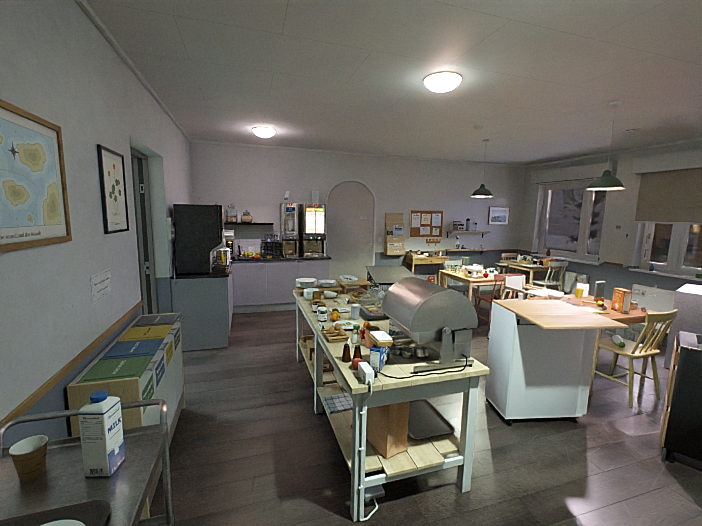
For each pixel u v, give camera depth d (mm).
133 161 3436
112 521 819
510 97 3088
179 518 1774
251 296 5291
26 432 1269
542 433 2532
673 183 4714
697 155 4401
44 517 814
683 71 2473
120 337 2112
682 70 2457
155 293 3666
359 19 1895
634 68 2440
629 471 2169
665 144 4796
